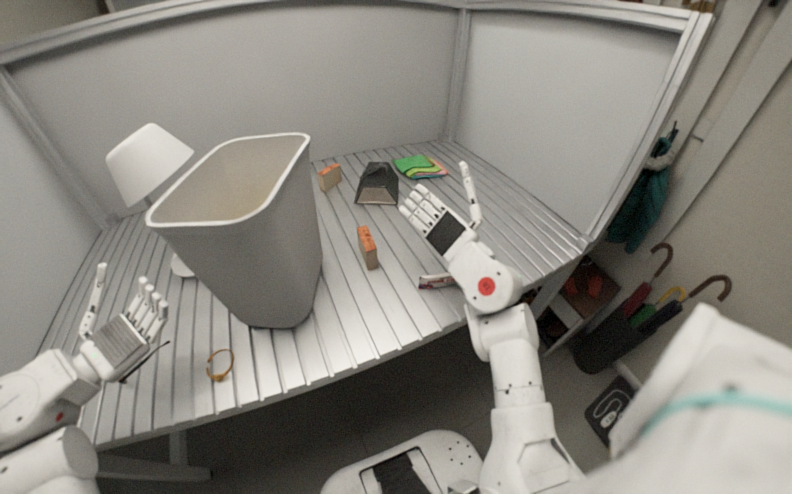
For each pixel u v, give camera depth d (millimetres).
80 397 206
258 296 392
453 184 922
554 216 813
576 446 908
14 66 327
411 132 1143
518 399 311
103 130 556
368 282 603
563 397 1086
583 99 600
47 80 391
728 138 522
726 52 443
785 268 449
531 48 678
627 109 500
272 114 830
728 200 582
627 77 468
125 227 712
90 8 990
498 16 728
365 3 702
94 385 227
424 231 533
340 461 897
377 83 925
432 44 895
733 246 592
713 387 68
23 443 143
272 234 329
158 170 394
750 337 95
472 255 407
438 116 1143
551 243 713
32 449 139
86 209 625
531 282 617
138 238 678
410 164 954
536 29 632
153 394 363
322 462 888
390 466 631
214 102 705
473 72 951
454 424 1026
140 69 523
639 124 486
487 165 1055
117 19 400
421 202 537
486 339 389
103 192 659
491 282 381
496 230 744
